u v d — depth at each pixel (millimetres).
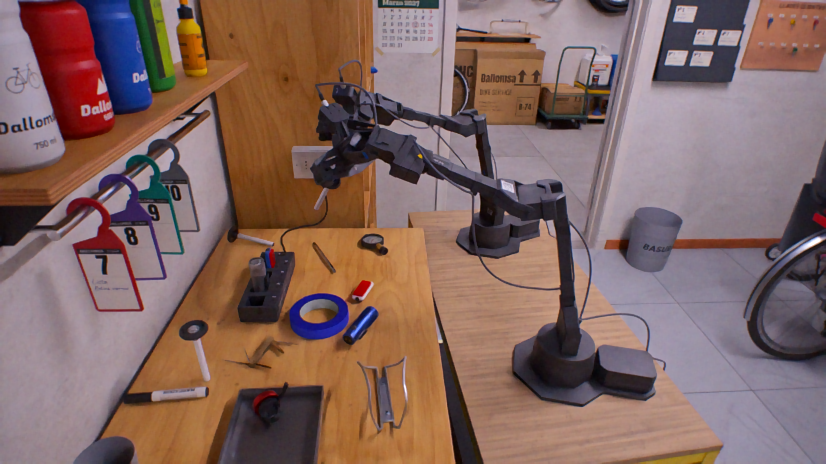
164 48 765
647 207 2840
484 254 1463
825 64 2519
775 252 2891
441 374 854
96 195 627
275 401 747
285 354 890
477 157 4454
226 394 802
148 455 696
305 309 991
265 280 991
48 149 476
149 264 743
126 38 625
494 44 5259
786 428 1819
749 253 3001
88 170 496
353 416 769
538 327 1179
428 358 889
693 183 2827
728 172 2804
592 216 3002
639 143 2687
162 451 702
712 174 2805
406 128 2577
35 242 614
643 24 2389
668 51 2397
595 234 2983
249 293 985
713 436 903
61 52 516
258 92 1229
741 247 3058
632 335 1158
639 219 2701
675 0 2320
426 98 2505
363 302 1035
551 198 824
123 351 821
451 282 1343
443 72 2433
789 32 2415
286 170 1336
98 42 607
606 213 2882
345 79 1225
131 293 671
